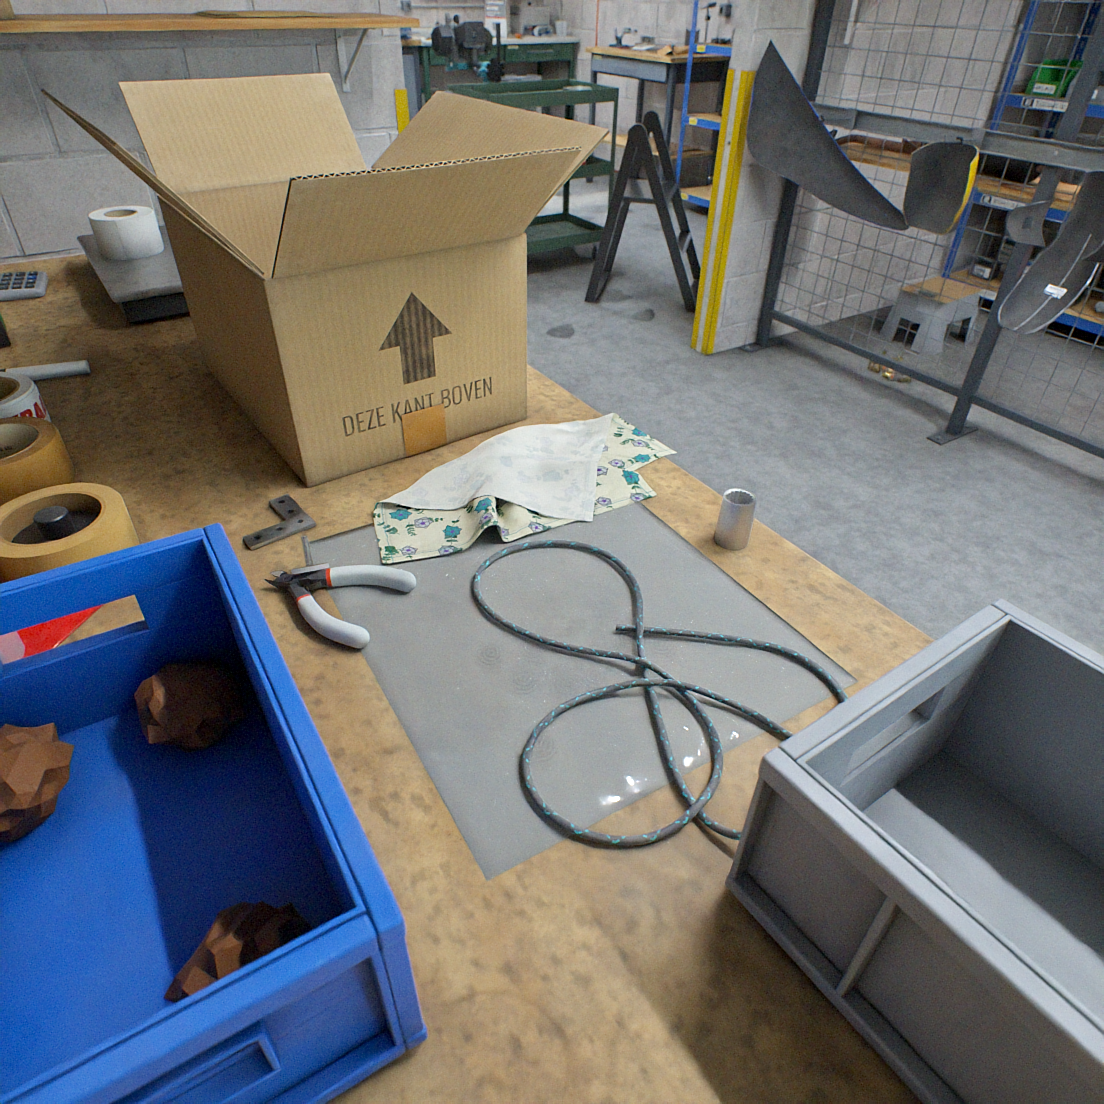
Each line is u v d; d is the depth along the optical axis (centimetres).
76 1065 24.2
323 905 40.1
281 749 42.3
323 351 67.0
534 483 73.5
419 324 71.2
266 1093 31.7
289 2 182.7
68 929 38.9
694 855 43.2
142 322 107.0
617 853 43.3
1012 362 326.8
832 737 35.1
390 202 57.4
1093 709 39.8
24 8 158.6
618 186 342.7
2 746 42.1
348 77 195.4
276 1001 26.4
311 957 26.9
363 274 65.6
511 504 69.3
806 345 338.4
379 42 197.8
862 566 210.9
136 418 84.2
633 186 364.8
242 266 64.6
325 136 92.9
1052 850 43.3
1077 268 207.0
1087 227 204.1
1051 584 205.9
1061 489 244.9
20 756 41.7
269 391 72.0
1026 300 212.9
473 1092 33.9
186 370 94.4
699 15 520.3
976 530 225.7
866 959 33.7
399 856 42.9
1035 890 41.4
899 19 288.3
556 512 70.0
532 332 345.5
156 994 36.5
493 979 37.7
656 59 492.4
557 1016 36.4
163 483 73.6
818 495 239.7
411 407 75.4
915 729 42.7
